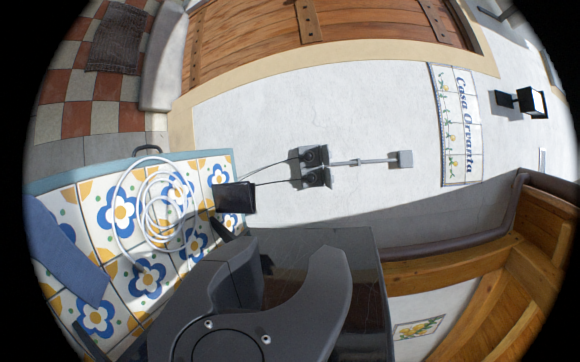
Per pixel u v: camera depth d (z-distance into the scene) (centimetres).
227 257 9.1
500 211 52.1
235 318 5.1
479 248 47.9
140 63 58.4
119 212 16.2
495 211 53.5
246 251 10.4
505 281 37.4
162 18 54.3
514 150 42.2
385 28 56.7
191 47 84.2
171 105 88.3
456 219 62.5
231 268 9.0
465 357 52.8
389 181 68.8
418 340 83.7
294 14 65.3
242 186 37.0
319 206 79.1
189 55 86.0
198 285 6.4
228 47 78.6
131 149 66.4
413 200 67.4
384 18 54.7
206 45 81.3
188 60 87.0
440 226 65.8
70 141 24.8
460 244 48.6
